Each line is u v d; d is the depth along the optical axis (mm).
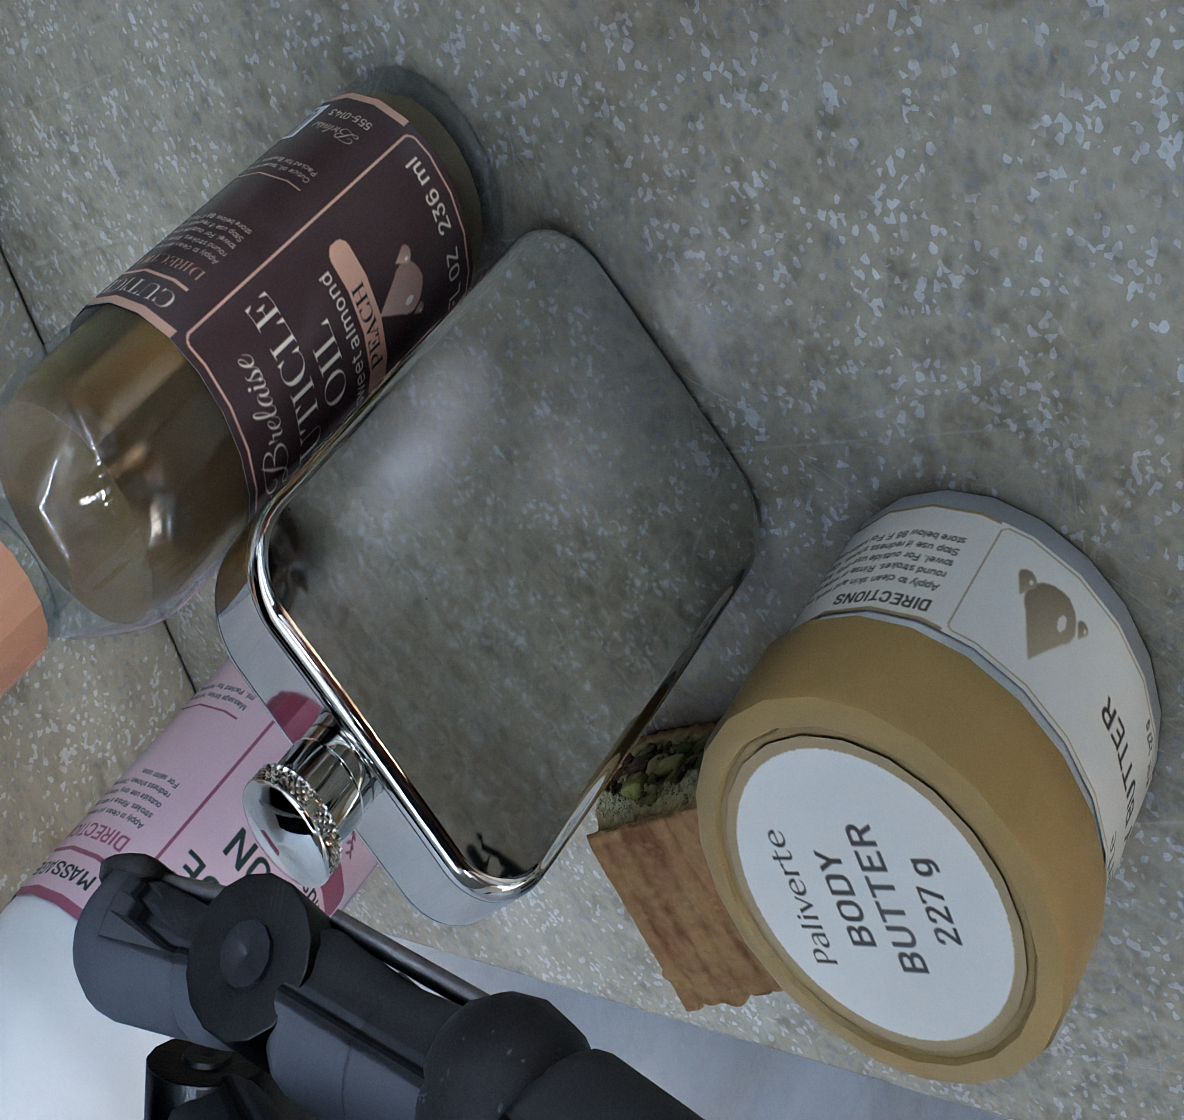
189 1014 172
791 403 360
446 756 314
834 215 331
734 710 325
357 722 307
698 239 354
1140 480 320
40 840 528
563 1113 148
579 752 329
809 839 329
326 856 300
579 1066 153
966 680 307
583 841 484
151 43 424
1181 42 276
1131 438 317
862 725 304
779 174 334
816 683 310
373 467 322
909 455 349
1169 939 372
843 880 329
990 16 293
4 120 477
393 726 310
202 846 421
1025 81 295
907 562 331
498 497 335
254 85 410
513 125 368
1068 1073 412
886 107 313
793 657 321
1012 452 334
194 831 423
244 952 169
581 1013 769
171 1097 180
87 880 412
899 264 328
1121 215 296
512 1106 151
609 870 425
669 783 409
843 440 357
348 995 166
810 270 341
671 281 363
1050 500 334
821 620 326
